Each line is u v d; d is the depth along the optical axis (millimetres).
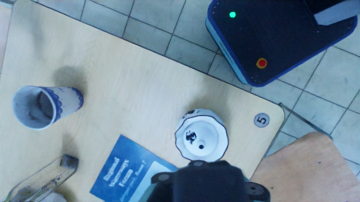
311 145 708
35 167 492
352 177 716
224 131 341
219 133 353
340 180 723
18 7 411
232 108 413
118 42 406
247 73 855
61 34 414
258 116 410
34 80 442
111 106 438
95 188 485
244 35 823
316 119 1122
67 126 459
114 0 1090
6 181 510
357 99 1078
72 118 453
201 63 1118
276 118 408
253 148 427
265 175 748
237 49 838
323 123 1123
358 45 1022
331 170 718
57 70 432
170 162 453
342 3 620
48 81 439
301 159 721
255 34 818
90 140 461
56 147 474
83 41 413
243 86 1123
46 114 394
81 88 435
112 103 436
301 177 736
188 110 423
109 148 460
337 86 1074
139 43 1127
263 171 748
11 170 501
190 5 1058
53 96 340
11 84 450
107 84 428
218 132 354
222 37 834
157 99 424
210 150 343
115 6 1096
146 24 1101
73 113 450
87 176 483
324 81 1075
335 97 1087
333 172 719
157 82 416
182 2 1059
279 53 825
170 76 411
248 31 818
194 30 1084
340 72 1057
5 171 503
